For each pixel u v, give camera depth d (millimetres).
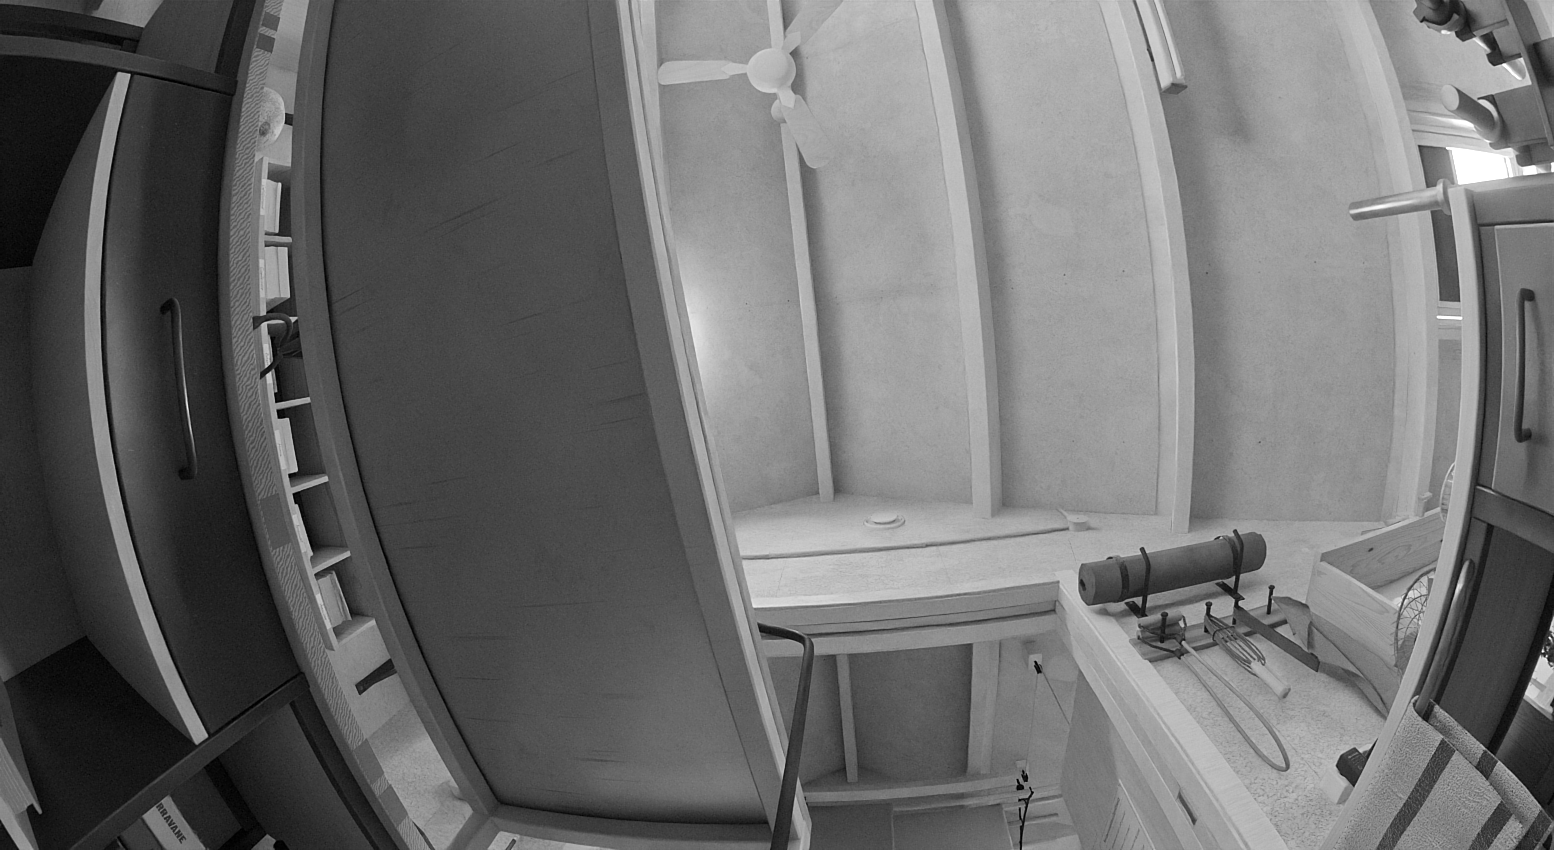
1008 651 2281
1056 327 1932
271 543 346
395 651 369
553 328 331
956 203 1914
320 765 398
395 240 332
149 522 222
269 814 476
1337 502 1356
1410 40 744
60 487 212
